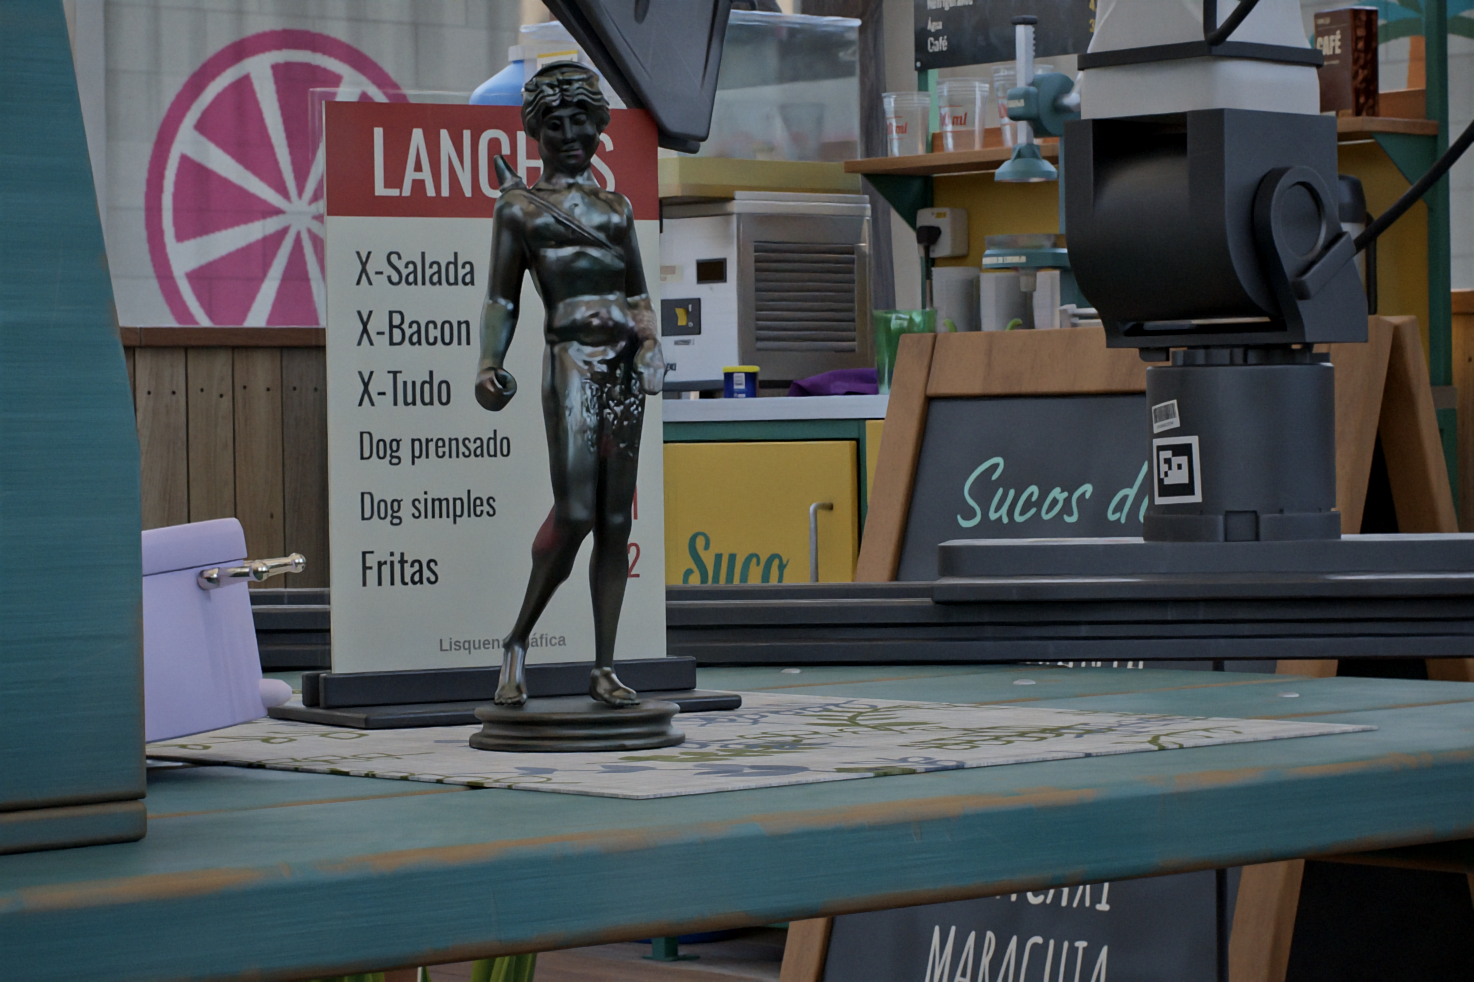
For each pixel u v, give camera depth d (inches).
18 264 30.49
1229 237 52.91
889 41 560.23
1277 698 45.26
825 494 242.01
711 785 34.95
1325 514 54.23
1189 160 53.24
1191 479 54.27
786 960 121.54
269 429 277.71
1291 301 53.45
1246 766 36.51
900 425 123.91
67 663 30.77
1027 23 242.70
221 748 39.99
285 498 278.62
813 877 32.88
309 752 39.33
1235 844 36.19
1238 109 53.06
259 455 277.16
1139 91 53.92
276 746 40.13
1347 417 111.27
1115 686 47.76
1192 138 53.20
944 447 122.67
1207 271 53.30
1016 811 34.40
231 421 275.67
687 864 32.01
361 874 29.96
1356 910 119.95
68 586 30.78
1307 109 54.13
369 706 43.11
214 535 37.02
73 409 30.82
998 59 262.82
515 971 84.00
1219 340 54.48
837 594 58.39
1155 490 54.85
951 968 116.99
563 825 32.03
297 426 279.28
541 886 31.05
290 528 278.87
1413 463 113.14
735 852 32.33
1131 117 54.29
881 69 470.08
